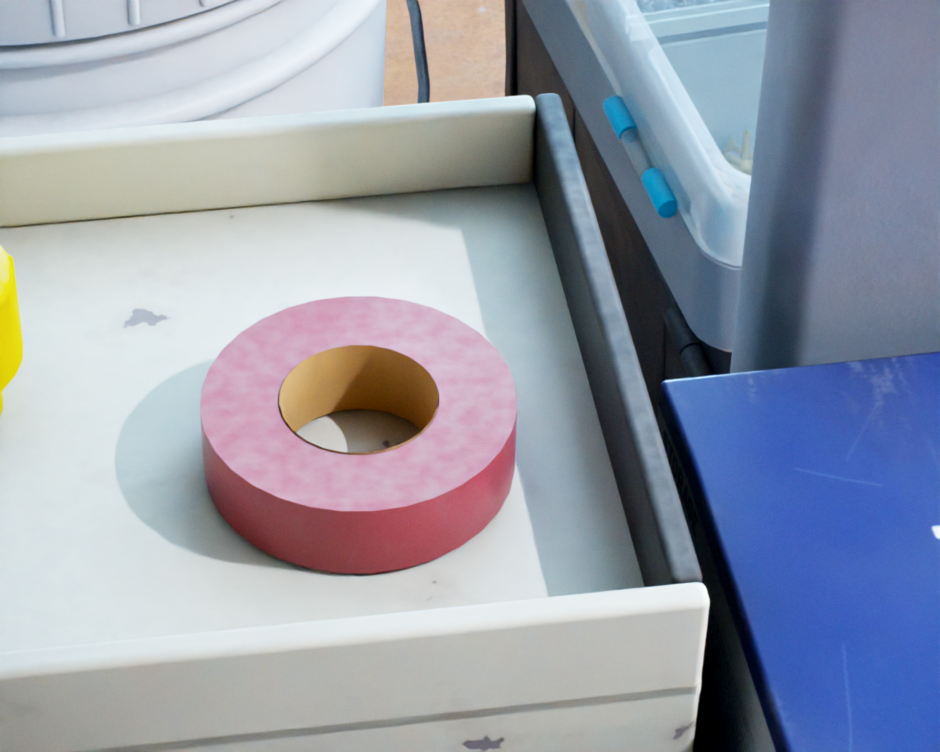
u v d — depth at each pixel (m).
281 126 0.493
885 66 0.458
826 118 0.465
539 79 1.482
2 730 0.404
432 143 0.500
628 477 0.441
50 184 0.492
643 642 0.413
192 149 0.492
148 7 1.060
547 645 0.410
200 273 0.490
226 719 0.410
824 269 0.487
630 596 0.410
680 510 0.424
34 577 0.434
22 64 1.064
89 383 0.468
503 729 0.422
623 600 0.409
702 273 1.083
